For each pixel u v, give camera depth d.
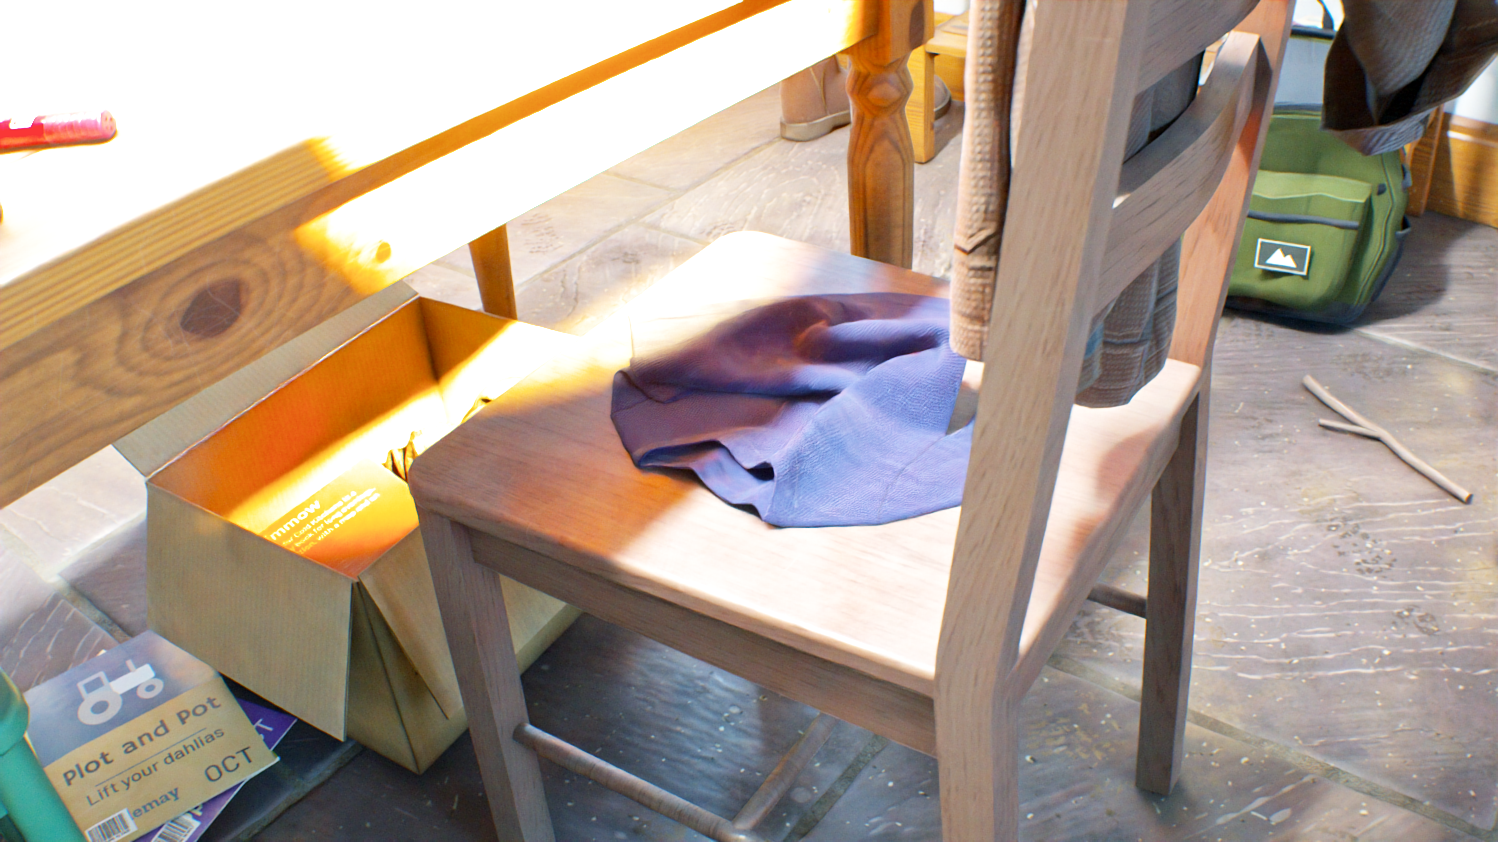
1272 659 1.291
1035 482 0.579
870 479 0.825
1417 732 1.190
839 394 0.889
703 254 1.110
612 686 1.324
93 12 0.850
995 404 0.570
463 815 1.188
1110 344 0.725
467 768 1.238
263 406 1.349
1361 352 1.772
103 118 0.604
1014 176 0.507
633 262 2.117
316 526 1.356
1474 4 0.547
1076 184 0.493
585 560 0.794
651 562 0.775
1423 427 1.612
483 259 1.570
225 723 1.246
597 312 1.985
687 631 0.799
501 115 0.752
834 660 0.719
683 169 2.429
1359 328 1.829
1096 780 1.180
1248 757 1.186
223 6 0.813
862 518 0.794
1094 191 0.492
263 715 1.265
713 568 0.767
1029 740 1.230
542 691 1.322
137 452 1.245
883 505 0.803
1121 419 0.868
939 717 0.697
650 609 0.809
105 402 0.595
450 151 0.729
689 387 0.922
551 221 2.274
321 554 1.321
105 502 1.642
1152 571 1.035
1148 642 1.074
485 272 1.580
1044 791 1.175
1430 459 1.554
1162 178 0.606
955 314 0.642
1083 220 0.499
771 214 2.240
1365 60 0.585
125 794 1.167
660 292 1.058
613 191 2.366
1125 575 1.416
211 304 0.630
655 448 0.853
